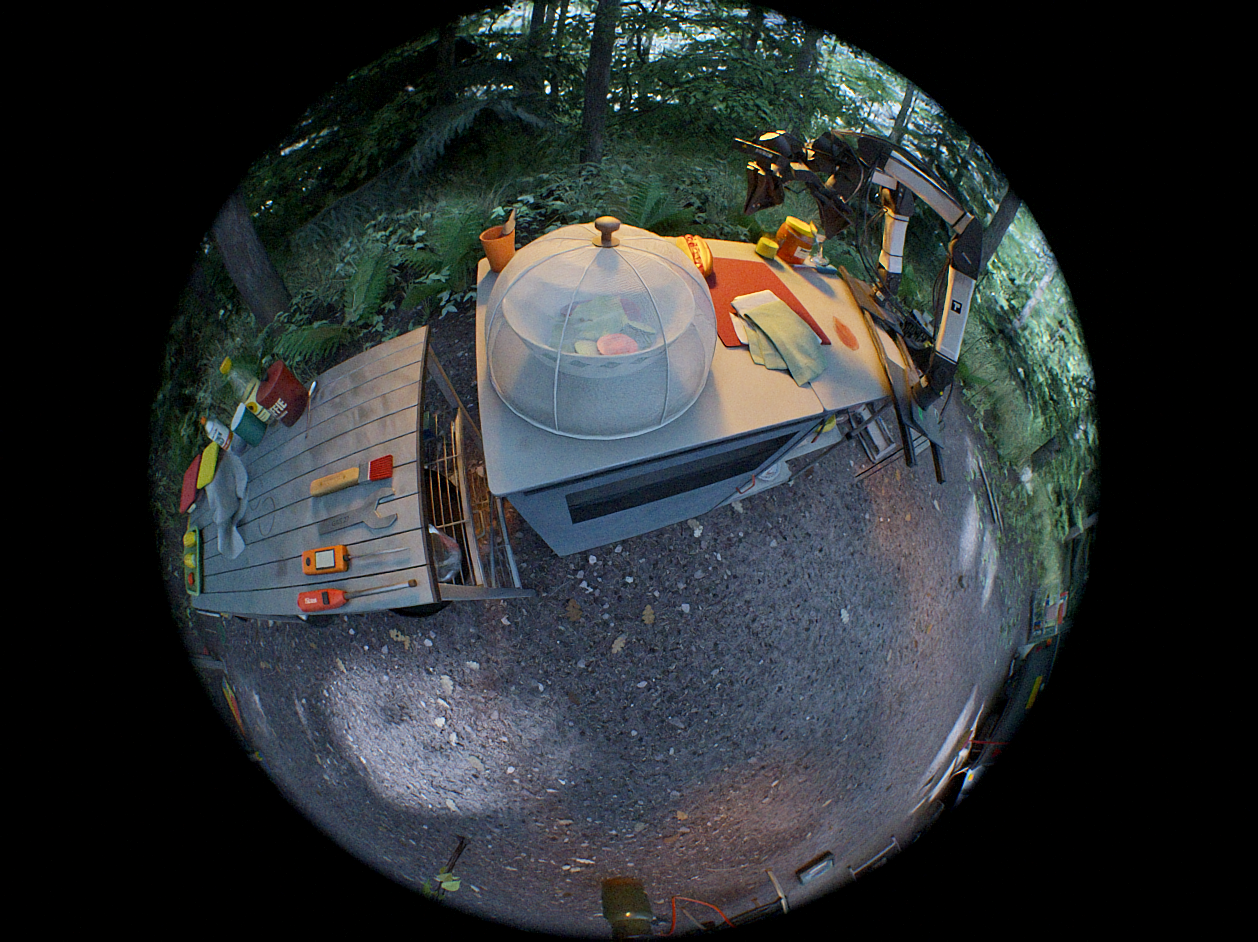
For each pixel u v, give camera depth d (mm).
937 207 160
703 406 414
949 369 342
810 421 489
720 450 469
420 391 405
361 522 315
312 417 365
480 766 689
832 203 327
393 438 372
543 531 618
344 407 381
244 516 257
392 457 354
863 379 498
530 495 392
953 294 251
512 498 394
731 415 413
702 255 532
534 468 356
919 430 437
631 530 915
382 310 1441
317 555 269
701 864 445
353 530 311
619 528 807
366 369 414
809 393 453
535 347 313
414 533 326
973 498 1478
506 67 773
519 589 799
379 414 383
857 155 210
